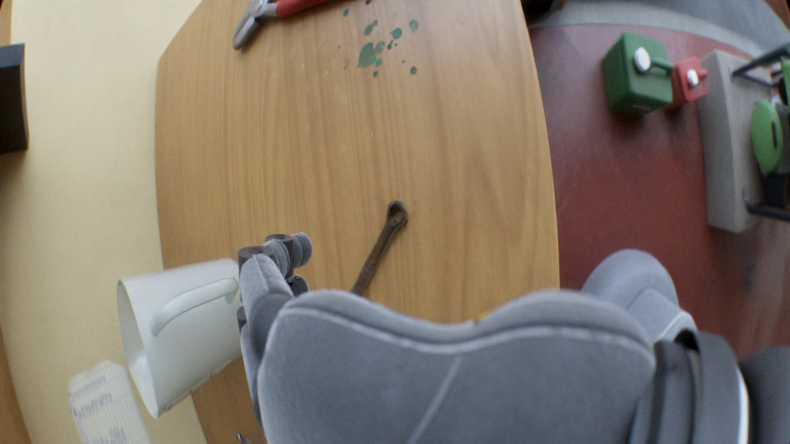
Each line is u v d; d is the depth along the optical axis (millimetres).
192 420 385
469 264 211
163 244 374
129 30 283
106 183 270
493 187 200
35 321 98
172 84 337
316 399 53
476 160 203
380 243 227
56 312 148
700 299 693
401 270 229
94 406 187
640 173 813
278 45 254
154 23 341
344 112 234
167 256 370
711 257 655
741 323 513
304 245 147
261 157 270
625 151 833
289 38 248
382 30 217
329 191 245
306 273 262
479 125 199
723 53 362
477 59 195
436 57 205
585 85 870
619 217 866
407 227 225
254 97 269
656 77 575
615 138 845
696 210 693
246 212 284
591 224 914
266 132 266
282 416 58
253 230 282
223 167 294
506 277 202
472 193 206
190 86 315
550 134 944
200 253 326
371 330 56
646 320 597
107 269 266
